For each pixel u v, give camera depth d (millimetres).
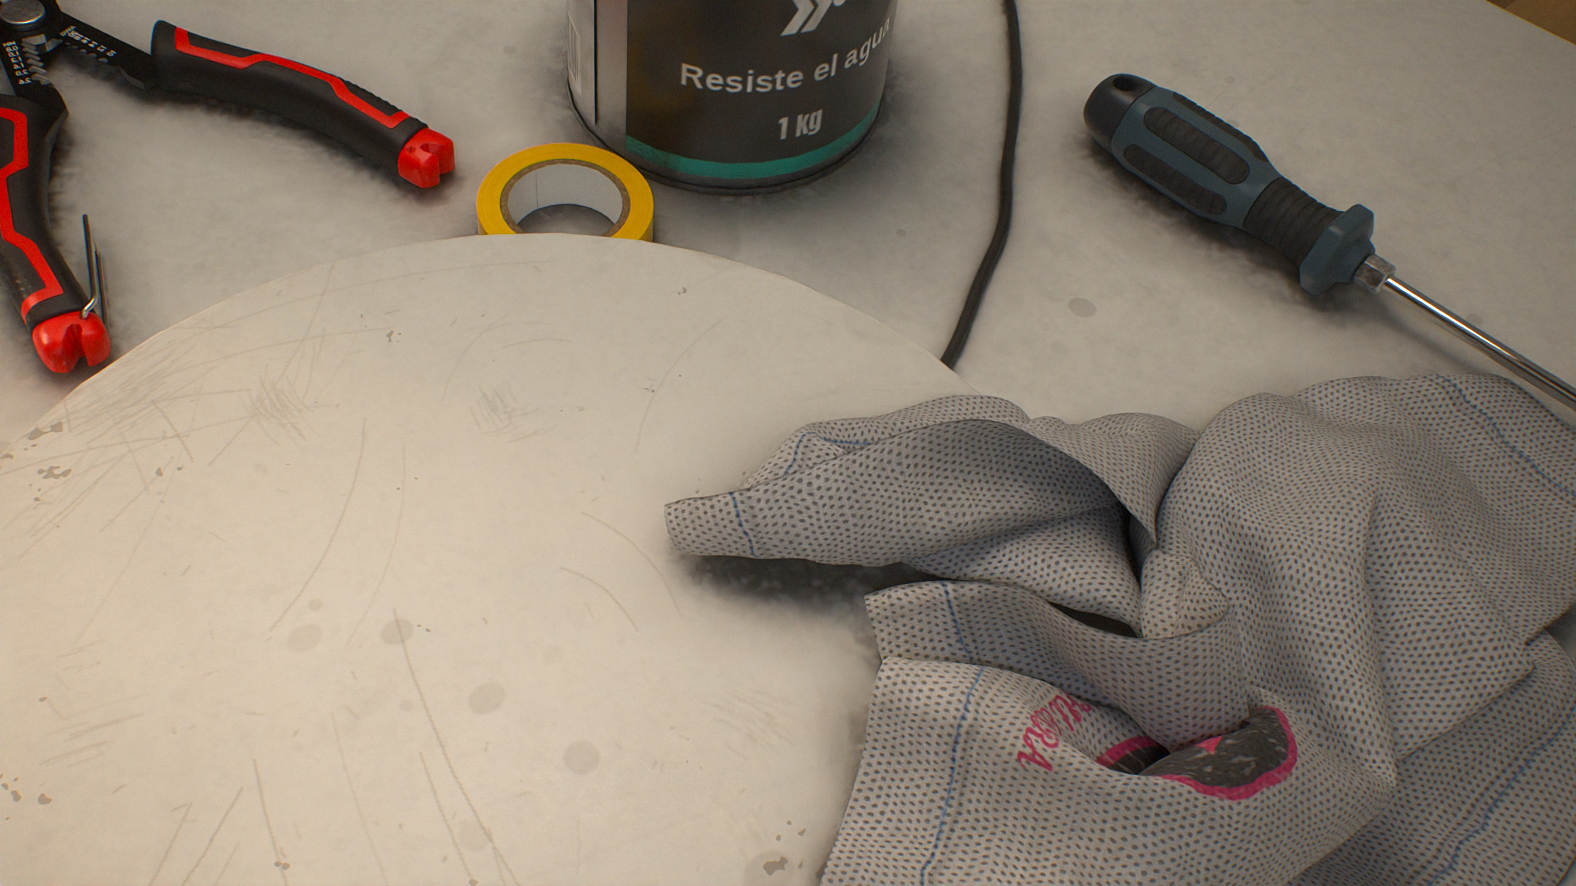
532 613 464
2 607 456
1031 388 583
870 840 425
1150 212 639
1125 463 482
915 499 465
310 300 527
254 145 630
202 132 632
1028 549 475
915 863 421
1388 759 459
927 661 433
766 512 457
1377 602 497
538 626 462
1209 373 592
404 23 677
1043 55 691
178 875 414
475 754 437
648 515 486
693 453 501
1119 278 617
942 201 636
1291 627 481
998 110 669
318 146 632
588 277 541
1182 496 511
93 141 625
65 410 496
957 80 678
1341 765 445
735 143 612
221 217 607
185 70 630
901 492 463
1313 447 525
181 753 433
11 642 449
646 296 537
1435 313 592
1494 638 492
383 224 610
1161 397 584
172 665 448
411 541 476
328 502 482
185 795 426
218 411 499
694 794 434
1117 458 482
